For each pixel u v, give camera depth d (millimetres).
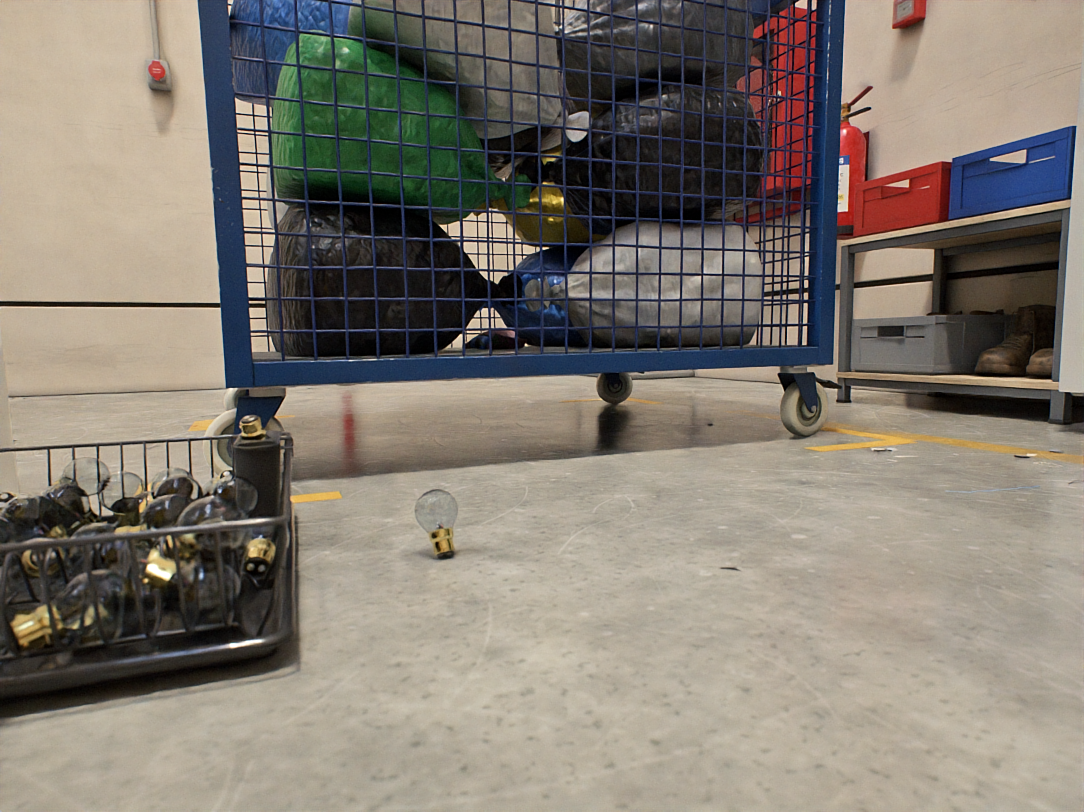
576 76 1589
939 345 2034
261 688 479
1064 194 1698
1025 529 829
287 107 1204
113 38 3247
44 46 3158
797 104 2882
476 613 599
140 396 3150
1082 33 2045
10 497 774
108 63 3248
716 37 1537
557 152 1898
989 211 1863
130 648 533
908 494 1011
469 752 400
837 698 453
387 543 810
